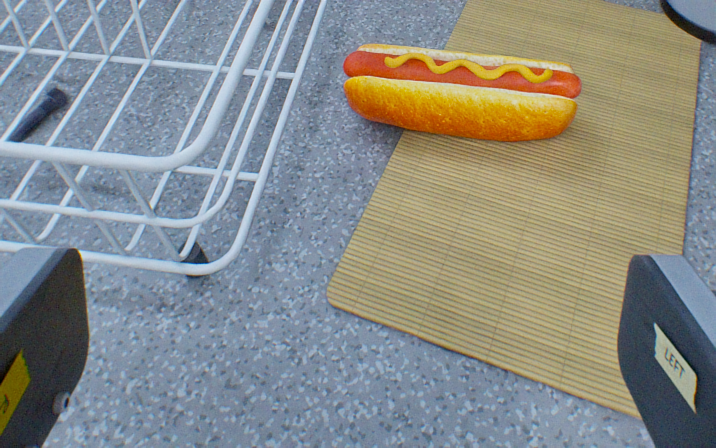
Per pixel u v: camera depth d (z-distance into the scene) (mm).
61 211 319
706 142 446
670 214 402
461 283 370
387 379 336
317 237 393
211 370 339
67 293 96
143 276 375
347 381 335
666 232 393
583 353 343
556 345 345
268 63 497
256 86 449
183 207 408
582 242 388
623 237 391
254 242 391
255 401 328
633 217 400
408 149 436
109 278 374
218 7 544
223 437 317
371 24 529
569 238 390
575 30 521
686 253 387
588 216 401
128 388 332
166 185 419
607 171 424
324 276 376
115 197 413
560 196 411
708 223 401
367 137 447
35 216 403
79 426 320
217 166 430
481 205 406
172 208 407
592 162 429
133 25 527
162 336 351
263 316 359
